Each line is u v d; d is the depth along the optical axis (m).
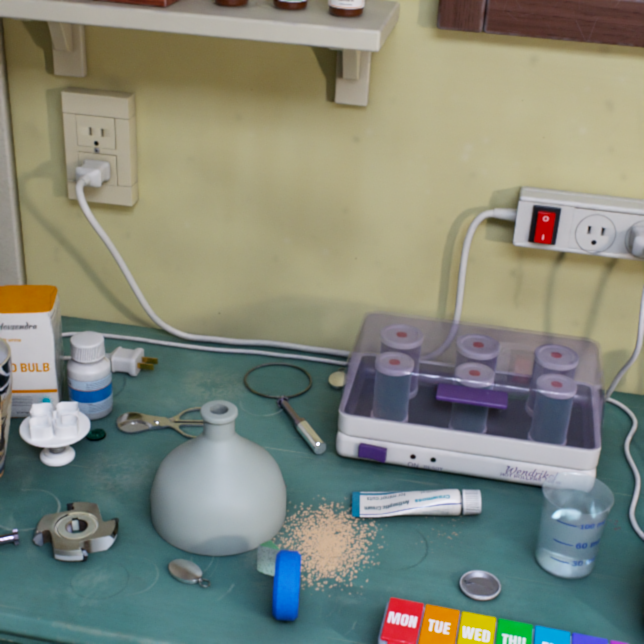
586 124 0.981
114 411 1.006
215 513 0.815
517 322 1.087
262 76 1.019
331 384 1.061
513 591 0.810
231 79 1.027
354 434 0.933
